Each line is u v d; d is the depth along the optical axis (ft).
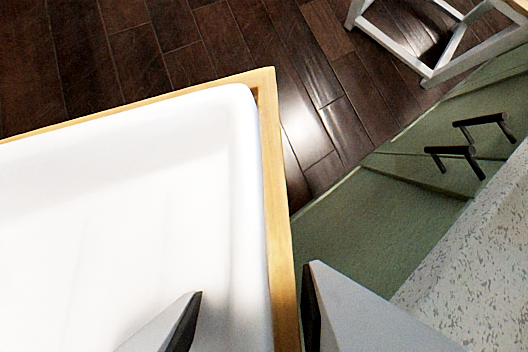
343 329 0.171
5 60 2.626
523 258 0.573
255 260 0.214
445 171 1.182
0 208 0.260
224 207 0.293
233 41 3.353
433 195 1.108
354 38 3.874
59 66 2.727
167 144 0.282
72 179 0.269
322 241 1.420
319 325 0.204
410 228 0.980
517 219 0.609
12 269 0.252
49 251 0.266
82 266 0.256
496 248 0.567
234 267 0.214
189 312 0.223
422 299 0.495
